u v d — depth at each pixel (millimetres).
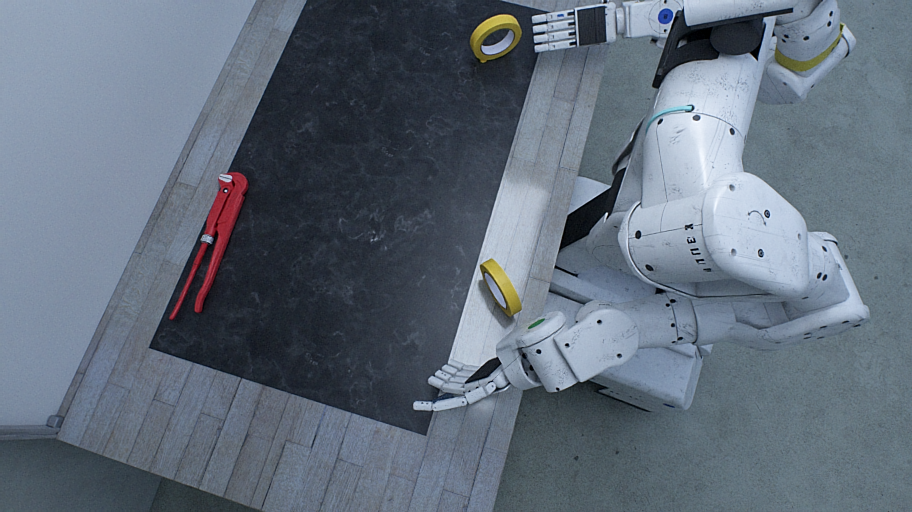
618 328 739
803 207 1905
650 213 589
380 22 1284
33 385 952
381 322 1076
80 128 903
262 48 1266
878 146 1974
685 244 541
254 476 995
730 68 567
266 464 1001
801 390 1723
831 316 662
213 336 1069
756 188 529
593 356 747
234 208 1129
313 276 1104
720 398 1717
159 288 1099
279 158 1181
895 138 1984
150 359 1058
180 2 1053
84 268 1000
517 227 1134
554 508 1627
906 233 1876
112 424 1022
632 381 1367
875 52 2094
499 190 1159
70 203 926
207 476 995
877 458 1661
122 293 1096
